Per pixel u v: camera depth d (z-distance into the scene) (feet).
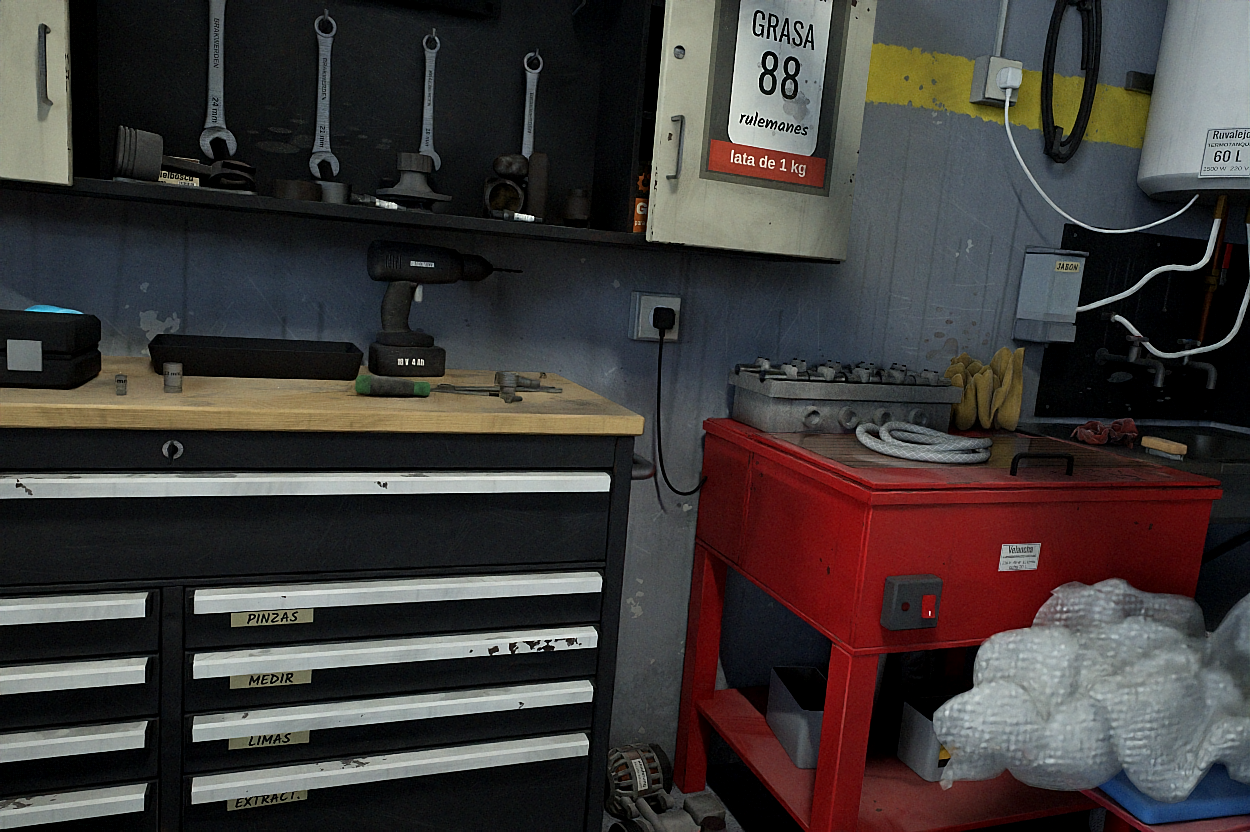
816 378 5.861
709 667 6.381
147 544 3.730
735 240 5.091
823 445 5.350
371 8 5.113
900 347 6.838
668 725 6.712
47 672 3.617
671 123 4.761
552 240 5.559
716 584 6.280
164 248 5.012
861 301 6.646
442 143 5.373
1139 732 4.800
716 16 4.777
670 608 6.542
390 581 4.103
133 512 3.691
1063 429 7.093
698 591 6.306
